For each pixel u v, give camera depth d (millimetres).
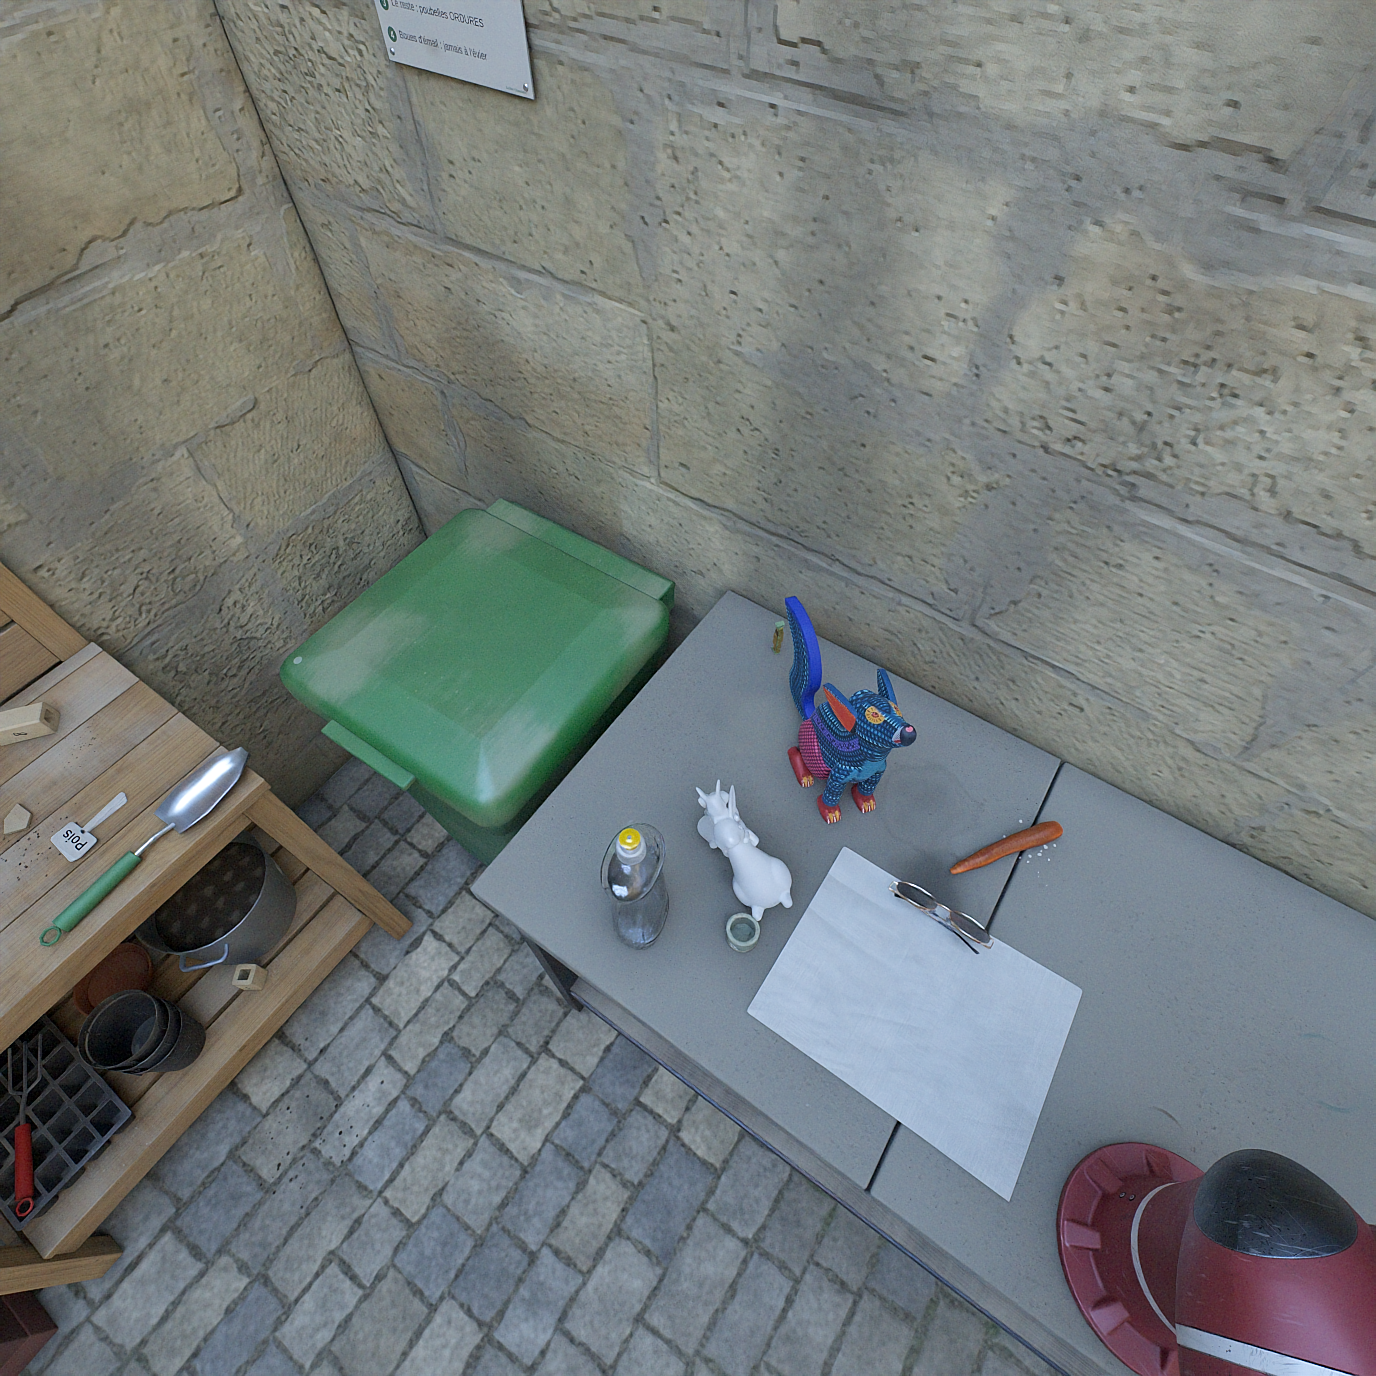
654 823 1036
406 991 1710
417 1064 1628
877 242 733
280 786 1875
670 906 970
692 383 1006
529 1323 1379
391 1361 1350
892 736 813
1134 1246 697
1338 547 683
